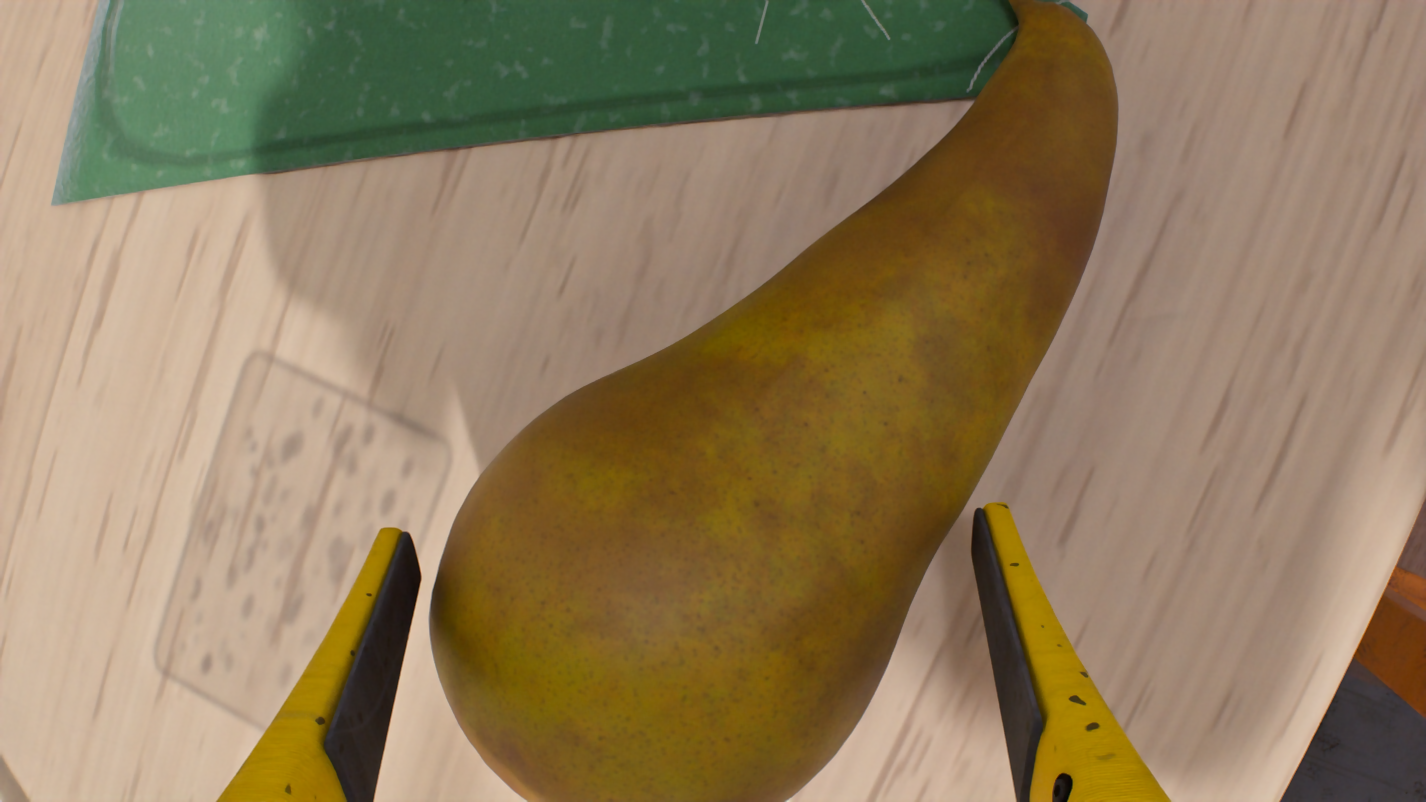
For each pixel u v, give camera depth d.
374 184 0.209
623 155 0.202
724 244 0.200
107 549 0.223
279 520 0.216
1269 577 0.190
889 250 0.157
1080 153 0.164
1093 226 0.166
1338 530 0.187
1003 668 0.143
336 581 0.215
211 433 0.217
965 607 0.198
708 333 0.161
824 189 0.197
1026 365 0.164
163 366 0.218
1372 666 0.496
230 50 0.209
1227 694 0.192
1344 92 0.182
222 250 0.214
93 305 0.220
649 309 0.203
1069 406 0.193
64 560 0.225
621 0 0.198
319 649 0.143
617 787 0.148
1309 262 0.185
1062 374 0.193
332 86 0.207
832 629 0.148
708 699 0.143
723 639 0.143
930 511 0.155
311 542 0.216
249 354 0.215
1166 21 0.186
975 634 0.198
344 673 0.140
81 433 0.222
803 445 0.149
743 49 0.195
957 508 0.161
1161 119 0.187
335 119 0.207
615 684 0.142
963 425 0.155
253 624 0.219
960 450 0.156
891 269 0.156
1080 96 0.167
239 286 0.214
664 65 0.197
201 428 0.218
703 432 0.150
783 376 0.152
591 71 0.199
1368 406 0.185
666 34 0.197
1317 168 0.184
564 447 0.153
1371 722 0.736
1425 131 0.180
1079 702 0.127
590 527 0.146
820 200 0.197
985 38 0.189
